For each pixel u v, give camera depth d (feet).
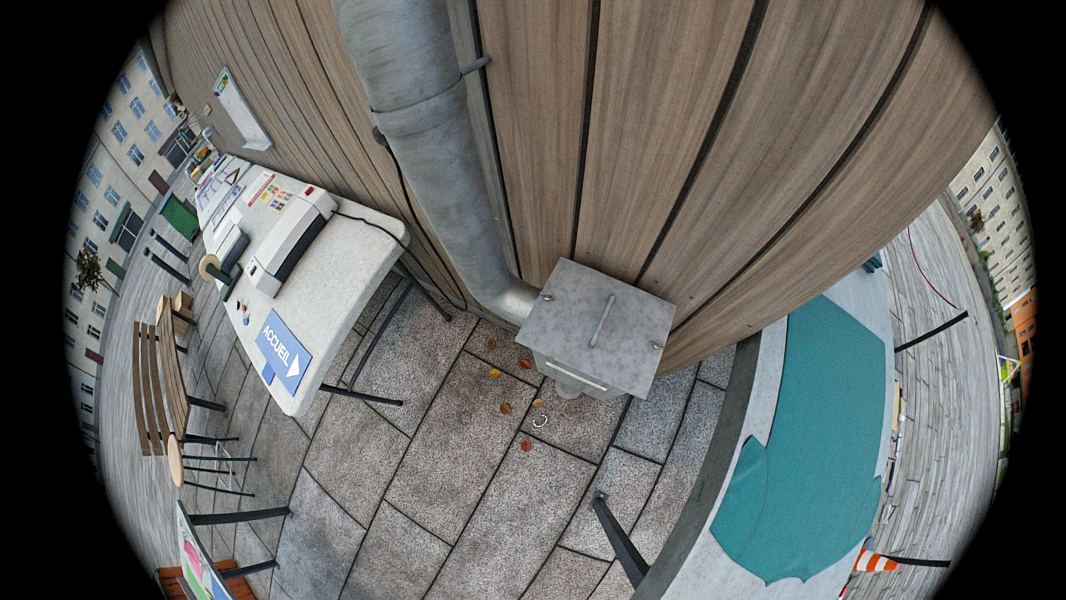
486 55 0.705
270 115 1.510
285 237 1.773
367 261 1.968
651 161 0.856
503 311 1.601
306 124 1.478
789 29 0.259
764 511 1.040
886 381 1.263
